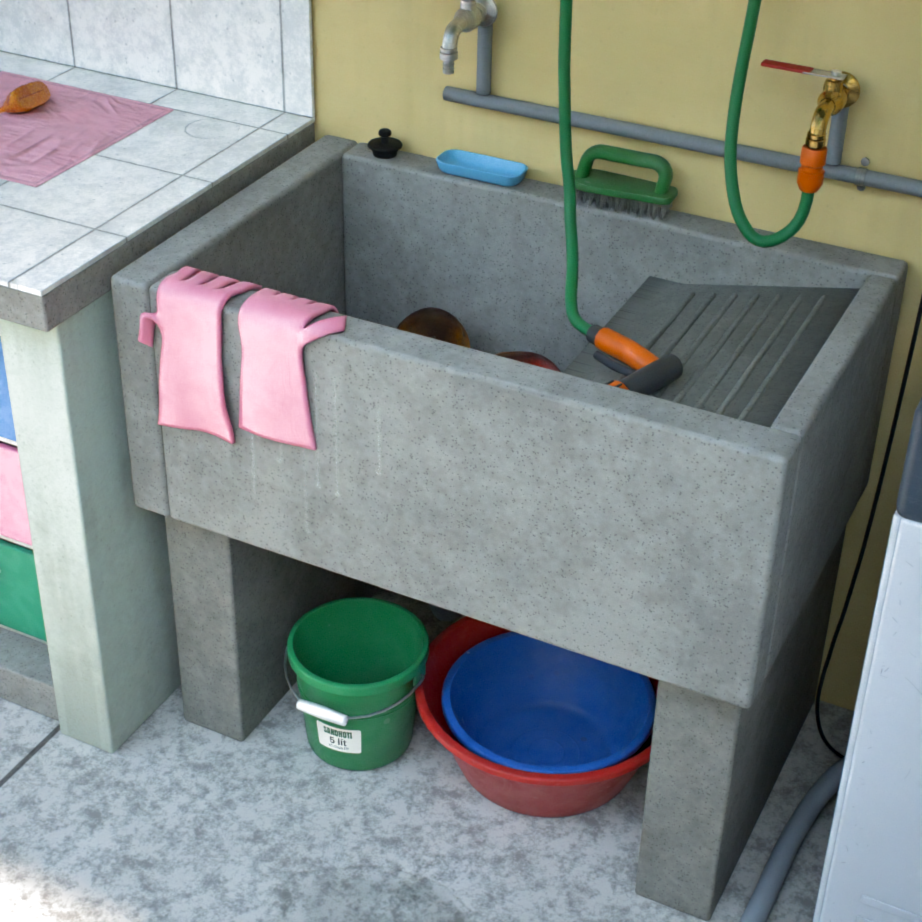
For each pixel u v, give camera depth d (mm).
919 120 2080
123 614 2393
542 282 2381
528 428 1898
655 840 2188
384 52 2392
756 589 1860
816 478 1950
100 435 2221
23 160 2339
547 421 1880
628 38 2207
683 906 2225
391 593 2813
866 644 2510
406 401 1963
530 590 2019
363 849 2321
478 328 2474
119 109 2509
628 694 2481
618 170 2311
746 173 2224
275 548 2192
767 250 2193
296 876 2277
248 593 2384
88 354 2148
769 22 2107
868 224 2179
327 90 2470
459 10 2208
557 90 2293
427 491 2017
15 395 2172
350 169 2439
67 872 2275
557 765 2458
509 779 2254
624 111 2262
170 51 2556
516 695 2556
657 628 1955
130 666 2449
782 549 1868
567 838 2346
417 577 2097
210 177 2303
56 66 2662
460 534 2027
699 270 2253
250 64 2498
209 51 2521
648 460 1842
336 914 2222
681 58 2186
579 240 2318
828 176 2145
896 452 2326
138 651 2459
